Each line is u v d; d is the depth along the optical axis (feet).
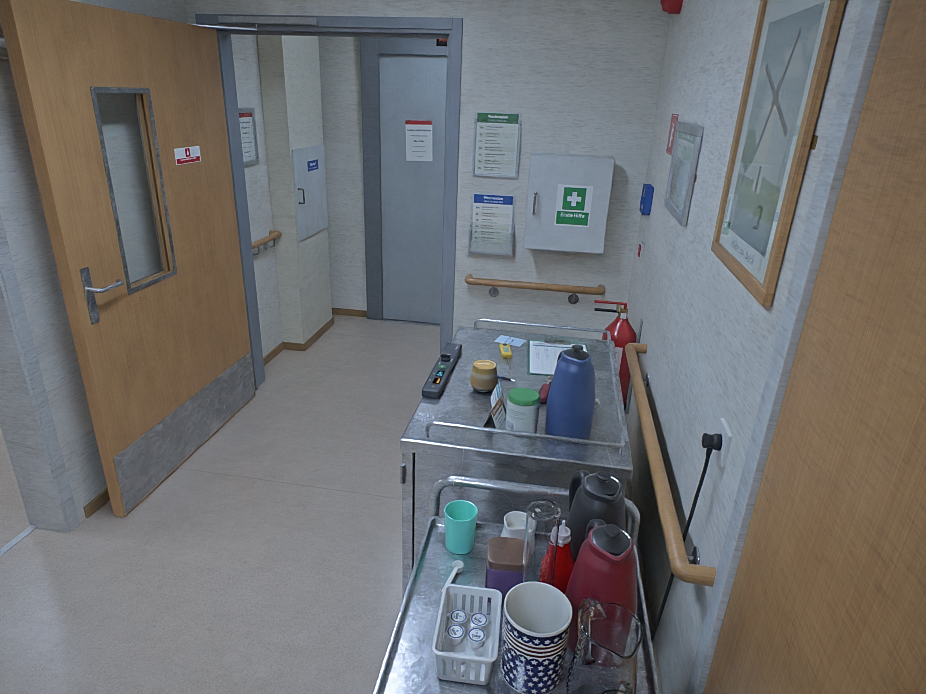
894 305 2.225
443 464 5.440
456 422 5.691
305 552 8.501
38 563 8.138
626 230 10.252
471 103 9.922
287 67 12.751
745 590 3.440
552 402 5.389
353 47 14.830
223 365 11.362
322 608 7.591
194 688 6.524
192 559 8.302
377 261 16.644
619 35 9.190
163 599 7.639
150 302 9.123
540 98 9.712
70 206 7.462
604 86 9.487
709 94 5.895
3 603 7.497
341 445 11.104
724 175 5.044
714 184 5.349
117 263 8.357
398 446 11.138
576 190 9.657
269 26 10.025
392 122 15.269
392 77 14.866
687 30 7.441
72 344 8.442
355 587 7.931
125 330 8.645
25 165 7.432
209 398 10.987
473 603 4.067
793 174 3.365
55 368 8.190
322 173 15.023
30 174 7.514
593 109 9.638
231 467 10.345
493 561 3.942
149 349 9.207
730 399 4.286
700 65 6.457
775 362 3.231
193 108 9.698
